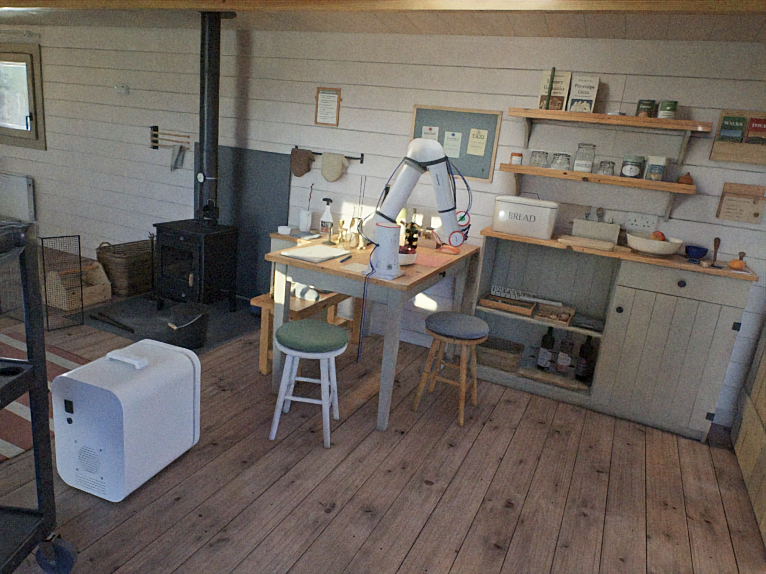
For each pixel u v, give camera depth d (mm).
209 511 1967
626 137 2947
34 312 1416
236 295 4349
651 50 2819
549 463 2489
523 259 3305
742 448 2628
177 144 4298
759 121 2671
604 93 2951
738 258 2838
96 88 4550
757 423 2429
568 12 2358
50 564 1637
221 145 4080
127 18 4037
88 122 4669
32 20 4568
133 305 3916
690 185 2693
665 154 2886
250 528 1906
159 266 3745
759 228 2774
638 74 2867
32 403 1526
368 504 2092
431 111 3367
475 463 2430
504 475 2363
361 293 2514
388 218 2515
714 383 2711
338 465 2313
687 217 2900
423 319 3686
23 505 1904
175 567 1710
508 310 3133
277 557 1791
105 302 3938
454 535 1974
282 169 3892
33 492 1972
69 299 3400
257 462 2277
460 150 3339
